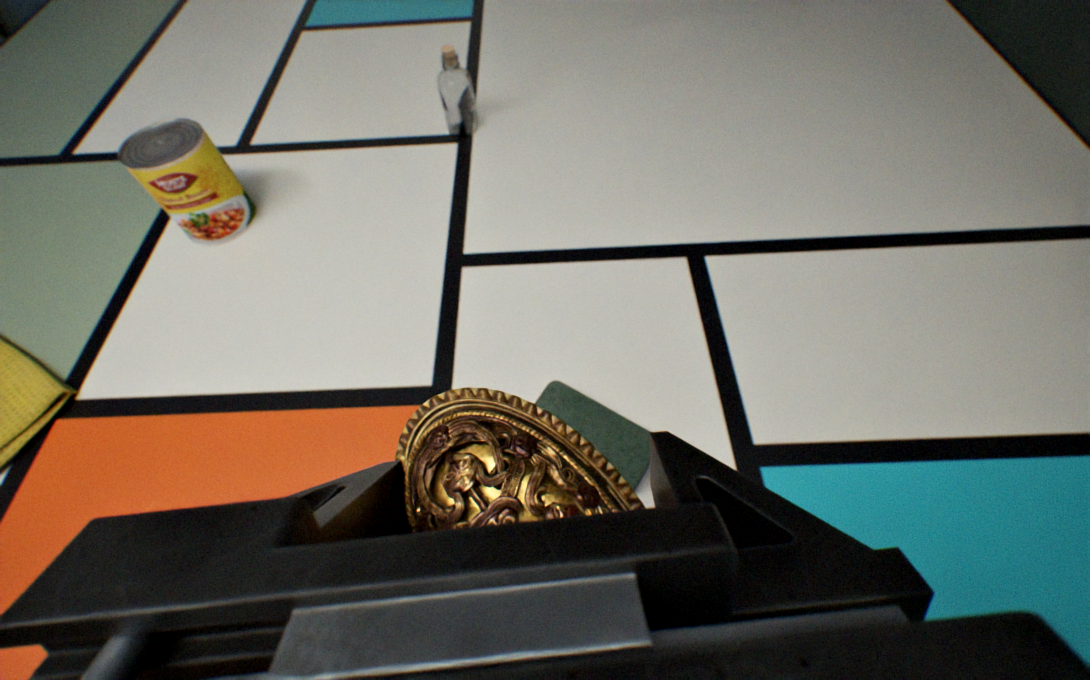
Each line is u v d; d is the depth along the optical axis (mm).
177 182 472
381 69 714
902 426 396
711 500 103
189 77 725
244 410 430
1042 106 603
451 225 539
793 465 383
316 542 73
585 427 374
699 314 462
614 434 370
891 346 435
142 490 396
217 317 486
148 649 61
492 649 52
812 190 543
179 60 753
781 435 396
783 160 571
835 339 441
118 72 742
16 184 610
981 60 660
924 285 468
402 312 479
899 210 521
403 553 61
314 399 432
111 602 59
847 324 449
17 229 566
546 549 60
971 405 403
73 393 441
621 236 519
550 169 581
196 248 537
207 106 683
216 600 58
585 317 466
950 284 468
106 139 652
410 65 716
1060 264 475
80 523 384
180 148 471
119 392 445
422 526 105
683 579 59
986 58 662
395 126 639
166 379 450
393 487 110
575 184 565
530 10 787
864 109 615
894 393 411
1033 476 371
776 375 425
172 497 391
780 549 84
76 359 466
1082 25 1309
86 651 65
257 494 390
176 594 59
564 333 458
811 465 383
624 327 458
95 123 673
